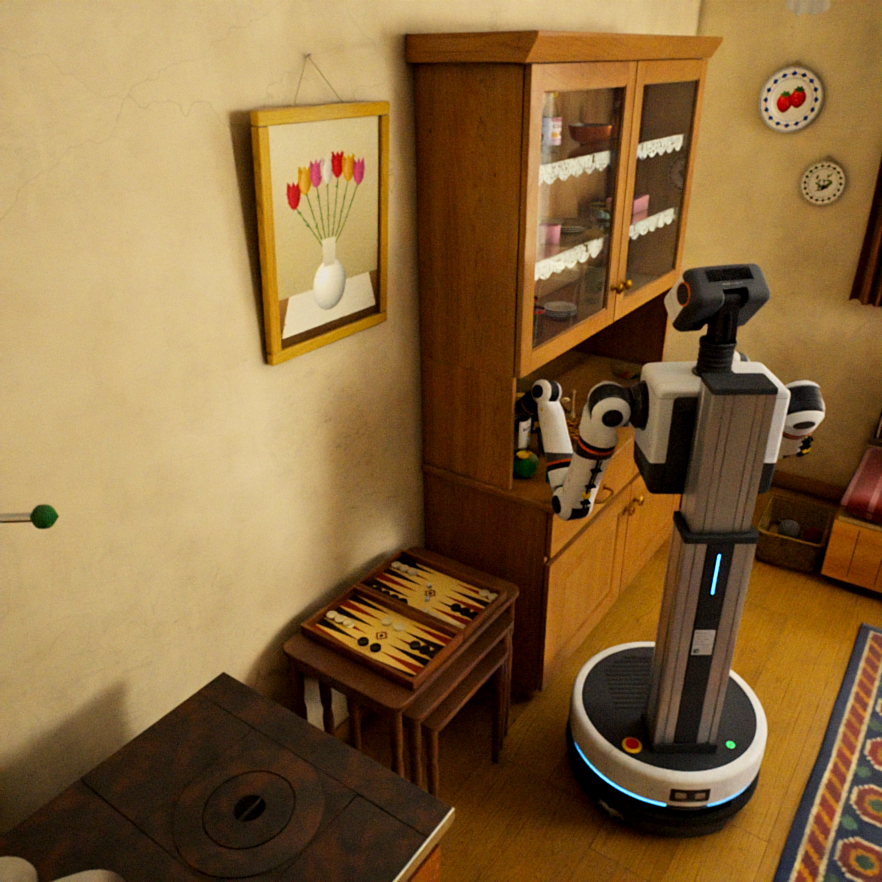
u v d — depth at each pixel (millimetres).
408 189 1959
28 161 1196
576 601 2471
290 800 1292
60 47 1191
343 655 1915
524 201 1821
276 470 1826
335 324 1843
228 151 1489
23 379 1276
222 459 1679
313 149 1609
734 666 2665
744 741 2045
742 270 1680
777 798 2191
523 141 1766
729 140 3309
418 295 2108
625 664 2306
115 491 1477
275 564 1910
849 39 2938
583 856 2039
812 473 3644
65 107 1220
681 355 3796
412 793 1307
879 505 2829
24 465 1316
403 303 2062
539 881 1978
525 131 1754
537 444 2357
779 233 3334
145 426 1495
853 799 2180
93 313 1348
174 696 1743
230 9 1414
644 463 1827
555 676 2629
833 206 3178
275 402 1766
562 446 2063
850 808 2154
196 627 1744
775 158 3234
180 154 1407
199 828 1246
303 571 2006
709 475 1664
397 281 2017
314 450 1920
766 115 3176
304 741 1408
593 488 1932
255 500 1795
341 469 2027
